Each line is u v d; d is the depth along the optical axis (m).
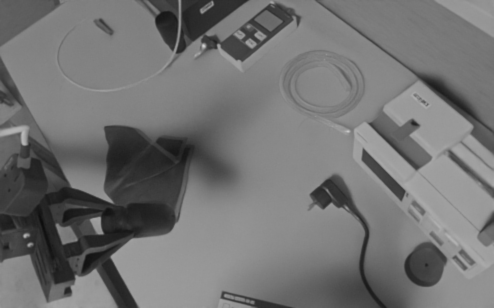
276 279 0.665
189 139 0.816
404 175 0.588
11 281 0.882
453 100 0.750
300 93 0.811
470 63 0.654
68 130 0.889
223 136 0.803
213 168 0.777
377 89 0.781
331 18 0.879
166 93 0.879
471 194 0.576
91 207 0.515
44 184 0.390
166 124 0.843
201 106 0.845
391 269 0.636
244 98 0.833
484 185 0.564
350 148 0.739
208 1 0.874
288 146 0.765
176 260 0.712
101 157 0.840
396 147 0.625
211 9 0.895
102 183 0.812
